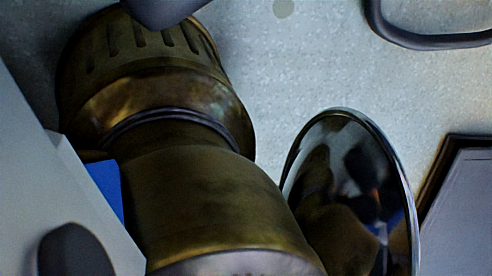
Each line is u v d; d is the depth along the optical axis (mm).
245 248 72
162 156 87
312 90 178
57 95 144
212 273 71
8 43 132
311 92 179
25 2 127
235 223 75
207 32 150
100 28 133
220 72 130
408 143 213
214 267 71
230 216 77
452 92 204
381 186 98
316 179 111
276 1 154
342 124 113
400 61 184
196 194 80
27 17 130
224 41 156
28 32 133
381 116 197
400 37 168
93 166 67
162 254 70
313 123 127
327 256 103
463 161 214
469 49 193
